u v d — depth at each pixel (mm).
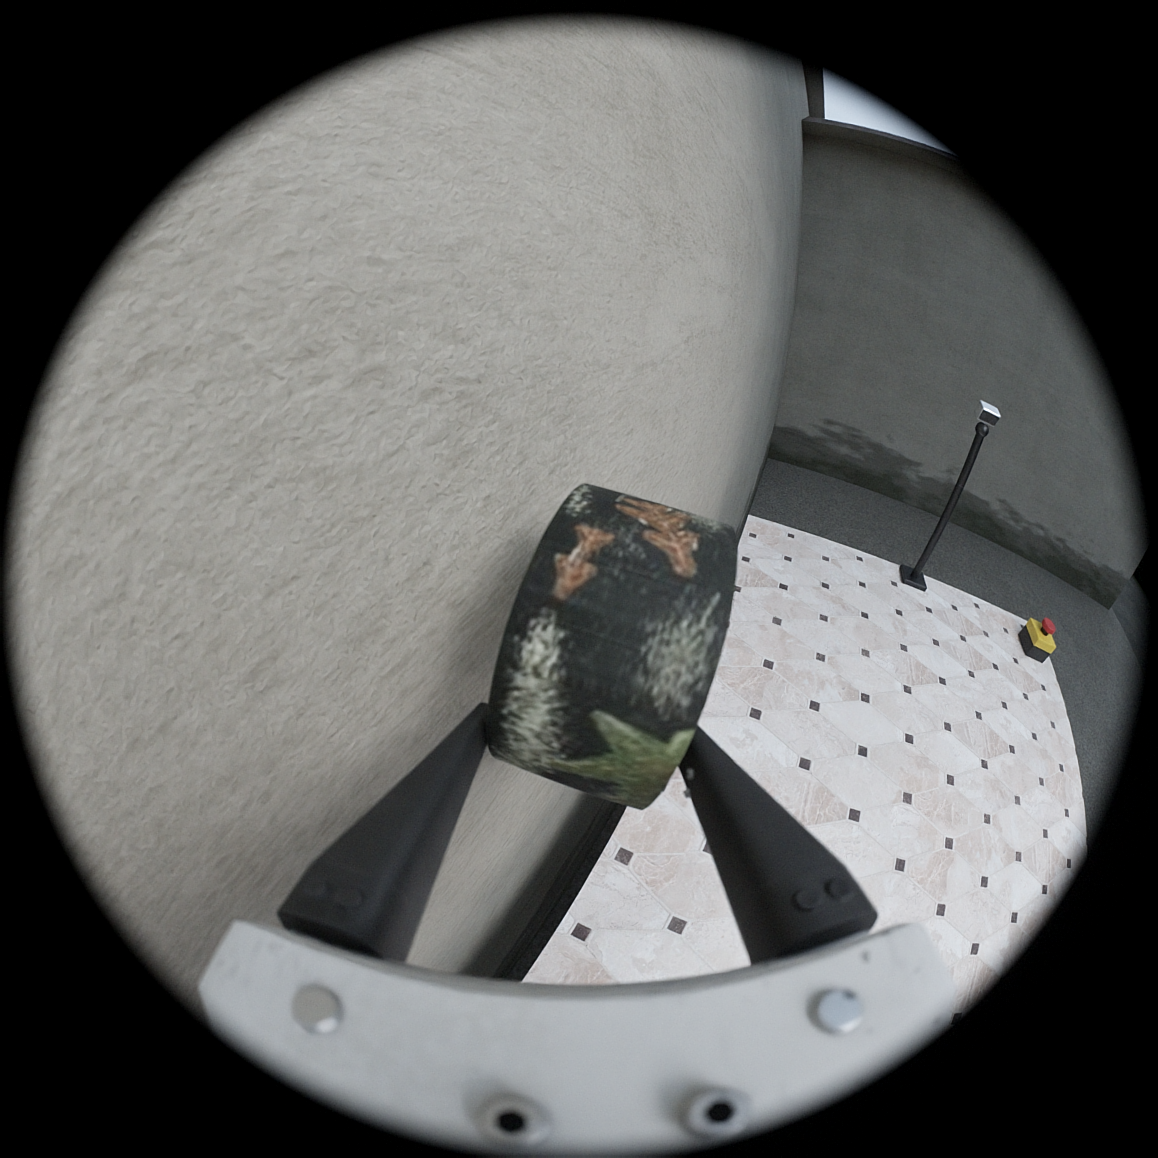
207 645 65
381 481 100
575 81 70
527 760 106
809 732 433
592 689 90
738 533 1790
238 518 66
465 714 179
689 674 87
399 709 136
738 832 60
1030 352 1134
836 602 606
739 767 80
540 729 96
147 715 51
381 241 66
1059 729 320
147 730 51
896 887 262
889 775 368
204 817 66
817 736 427
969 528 2178
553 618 93
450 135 58
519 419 144
